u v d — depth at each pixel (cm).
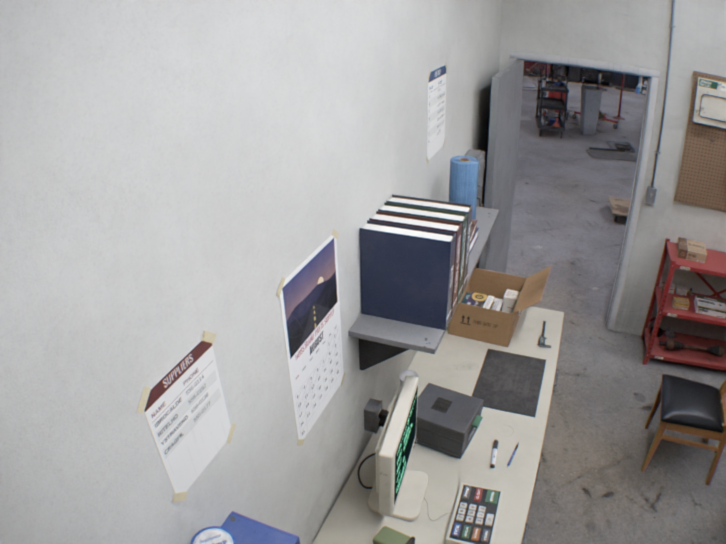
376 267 162.7
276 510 135.6
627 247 383.9
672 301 361.4
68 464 66.5
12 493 56.6
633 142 929.7
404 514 170.9
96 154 64.9
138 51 67.6
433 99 211.9
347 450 183.3
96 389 71.2
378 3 143.5
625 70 327.5
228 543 94.3
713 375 361.1
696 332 390.4
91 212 66.1
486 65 311.6
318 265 137.0
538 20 333.9
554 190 696.2
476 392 226.3
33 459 60.1
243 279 105.4
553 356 246.9
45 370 61.7
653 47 312.2
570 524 262.9
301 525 153.9
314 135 123.1
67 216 62.2
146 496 84.2
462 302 274.5
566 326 426.4
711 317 345.7
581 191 694.8
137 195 74.0
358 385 182.8
